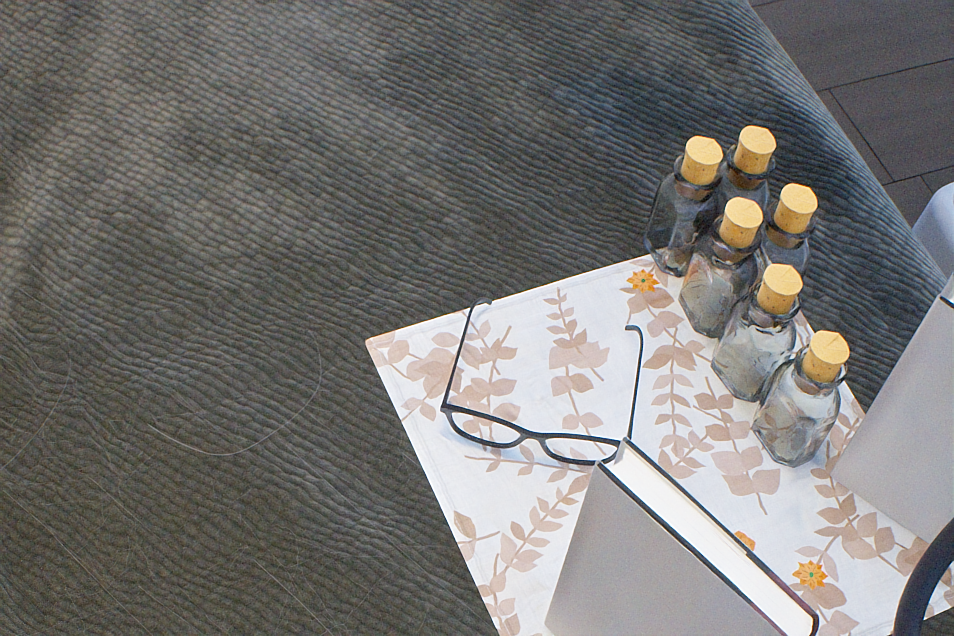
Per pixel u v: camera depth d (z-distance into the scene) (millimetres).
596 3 1194
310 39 1166
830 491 998
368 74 1152
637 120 1139
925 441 904
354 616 947
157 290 1052
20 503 977
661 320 1054
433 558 967
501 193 1101
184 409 1009
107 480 984
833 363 903
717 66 1166
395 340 1039
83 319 1040
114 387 1016
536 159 1118
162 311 1044
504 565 965
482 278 1065
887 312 1065
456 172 1108
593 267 1074
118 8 1177
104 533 967
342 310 1049
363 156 1113
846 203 1105
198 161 1106
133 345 1032
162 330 1037
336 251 1072
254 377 1021
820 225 1099
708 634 773
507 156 1118
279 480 986
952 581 971
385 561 965
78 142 1110
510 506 984
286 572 958
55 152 1107
